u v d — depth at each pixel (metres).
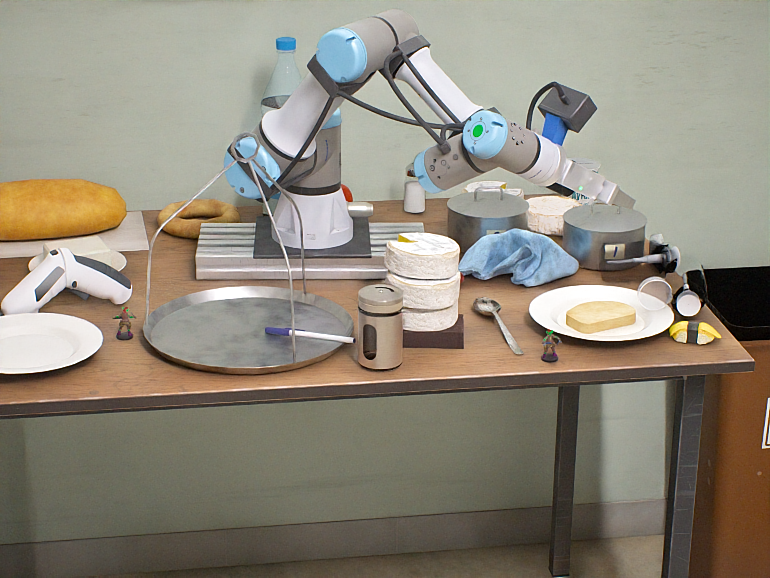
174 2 2.922
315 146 2.573
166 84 2.971
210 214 2.946
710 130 3.165
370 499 3.330
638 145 3.153
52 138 2.973
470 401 3.288
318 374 2.369
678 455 2.529
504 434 3.326
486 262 2.713
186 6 2.928
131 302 2.601
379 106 3.047
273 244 2.706
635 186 3.181
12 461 3.180
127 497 3.245
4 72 2.919
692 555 3.259
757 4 3.091
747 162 3.200
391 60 2.479
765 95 3.157
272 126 2.528
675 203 3.207
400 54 2.459
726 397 3.000
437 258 2.417
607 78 3.096
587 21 3.051
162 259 2.771
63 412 2.350
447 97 2.485
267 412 3.228
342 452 3.283
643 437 3.378
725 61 3.121
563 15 3.040
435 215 2.985
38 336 2.465
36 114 2.953
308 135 2.524
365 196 3.103
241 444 3.243
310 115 2.495
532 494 3.384
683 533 2.579
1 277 2.690
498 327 2.529
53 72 2.932
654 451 3.393
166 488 3.251
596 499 3.412
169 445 3.220
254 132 2.555
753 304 3.245
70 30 2.911
